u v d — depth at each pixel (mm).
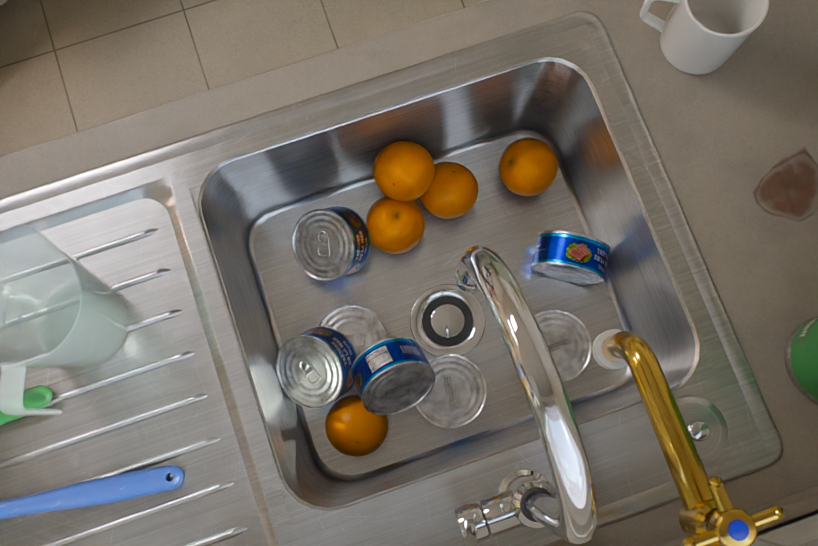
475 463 819
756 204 872
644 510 809
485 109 979
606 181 939
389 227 977
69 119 1860
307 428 995
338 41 1893
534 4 919
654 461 818
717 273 857
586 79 901
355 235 971
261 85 902
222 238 928
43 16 1910
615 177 911
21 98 1870
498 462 819
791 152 883
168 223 876
